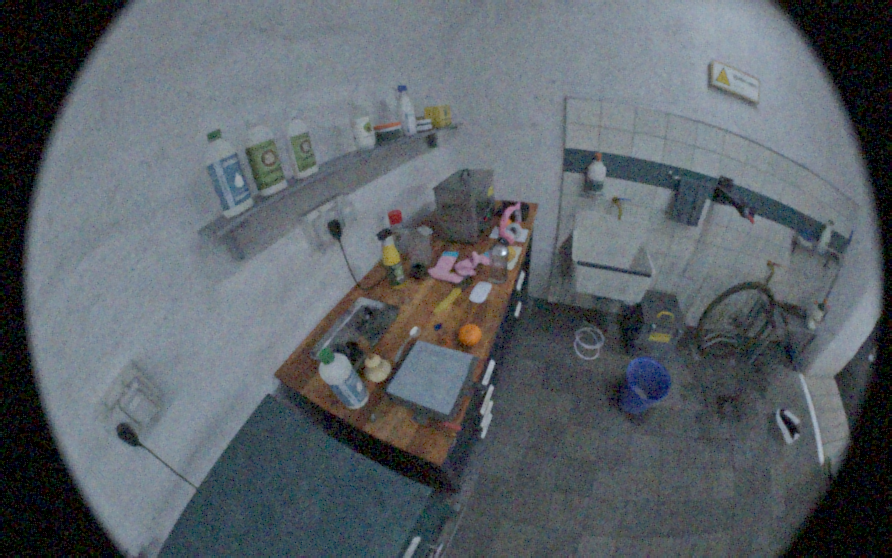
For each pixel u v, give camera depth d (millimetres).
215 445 530
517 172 1599
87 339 187
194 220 464
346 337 856
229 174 412
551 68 1114
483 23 1060
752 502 470
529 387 1505
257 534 289
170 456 363
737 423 909
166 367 412
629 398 1176
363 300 979
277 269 756
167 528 239
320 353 547
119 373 268
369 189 1119
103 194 197
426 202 1623
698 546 472
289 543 292
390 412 633
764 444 692
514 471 1114
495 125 1454
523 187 1643
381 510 377
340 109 806
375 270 1166
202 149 416
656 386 1214
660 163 1146
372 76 854
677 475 851
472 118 1476
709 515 580
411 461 771
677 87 858
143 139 251
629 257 1556
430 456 533
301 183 576
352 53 684
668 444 1012
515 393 1486
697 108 862
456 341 810
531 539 813
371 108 953
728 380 1166
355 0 486
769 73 423
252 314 677
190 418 458
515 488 1040
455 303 948
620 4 699
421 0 684
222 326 579
